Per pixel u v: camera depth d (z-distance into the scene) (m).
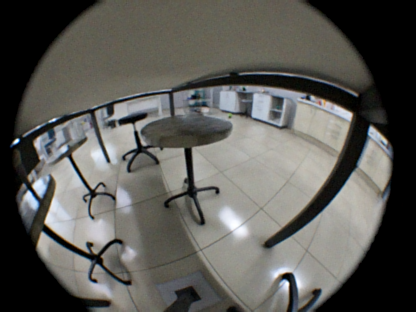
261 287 0.192
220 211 0.617
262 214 0.565
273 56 0.122
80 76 0.083
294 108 2.053
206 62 0.235
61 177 0.699
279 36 0.053
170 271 0.305
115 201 0.626
